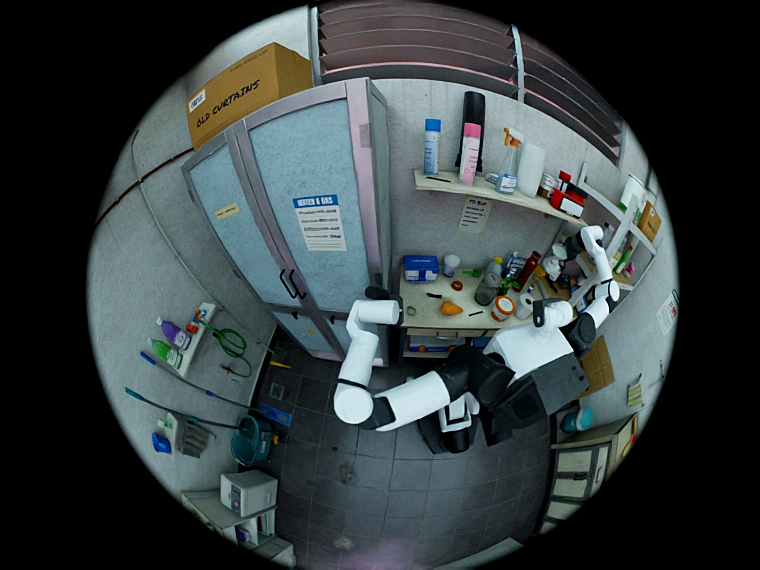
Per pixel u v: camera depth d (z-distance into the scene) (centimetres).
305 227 50.4
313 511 60.4
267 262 64.0
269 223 48.7
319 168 36.3
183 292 67.0
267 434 96.4
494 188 55.1
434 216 87.0
